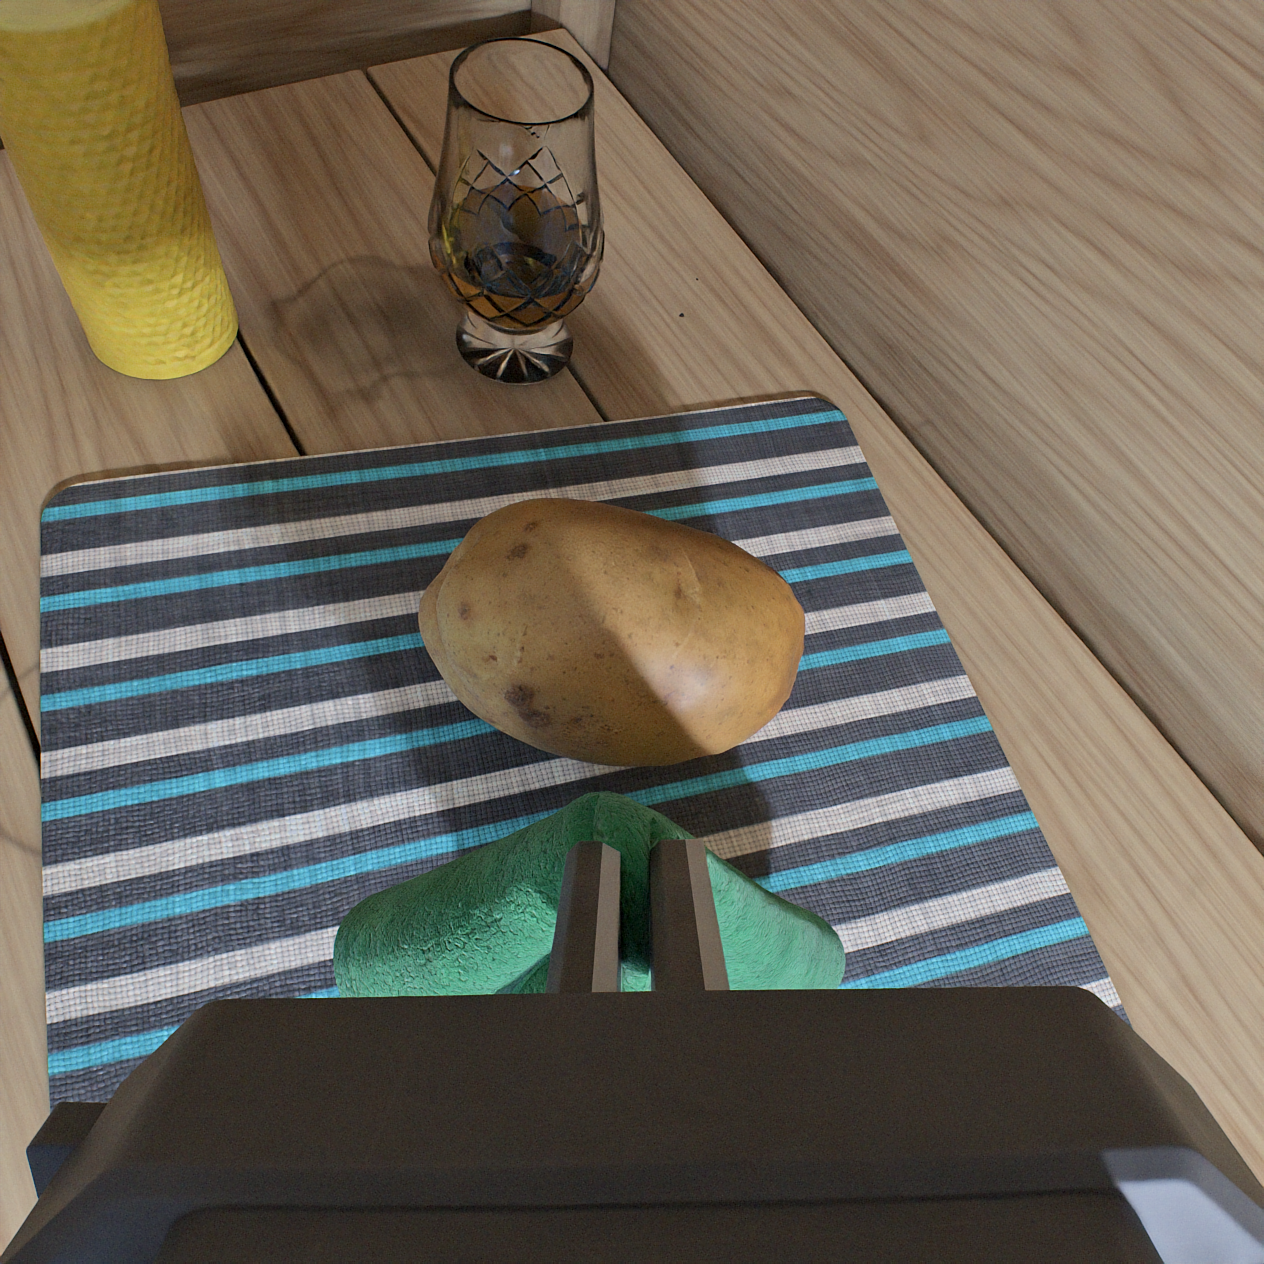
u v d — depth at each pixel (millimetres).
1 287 392
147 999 273
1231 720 384
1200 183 313
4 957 275
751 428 408
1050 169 358
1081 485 402
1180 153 315
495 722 296
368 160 457
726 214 537
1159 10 301
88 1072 262
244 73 507
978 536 400
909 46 390
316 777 311
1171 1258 85
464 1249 78
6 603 327
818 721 345
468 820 310
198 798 302
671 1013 101
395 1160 83
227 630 331
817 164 461
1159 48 306
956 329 426
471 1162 83
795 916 245
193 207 339
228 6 476
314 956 285
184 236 340
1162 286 339
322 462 369
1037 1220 80
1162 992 318
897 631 368
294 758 313
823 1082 92
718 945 133
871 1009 101
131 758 305
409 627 341
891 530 392
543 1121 87
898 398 474
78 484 350
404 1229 80
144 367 374
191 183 334
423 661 335
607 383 412
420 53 549
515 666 273
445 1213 81
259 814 303
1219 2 286
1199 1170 84
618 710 271
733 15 470
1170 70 306
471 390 400
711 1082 92
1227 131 299
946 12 369
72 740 306
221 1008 101
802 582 373
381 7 517
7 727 307
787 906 242
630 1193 82
